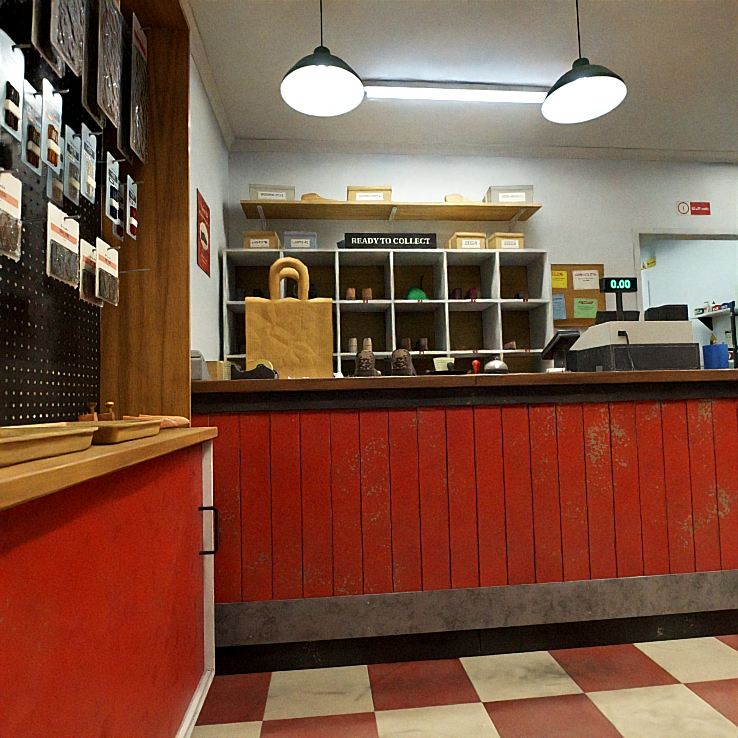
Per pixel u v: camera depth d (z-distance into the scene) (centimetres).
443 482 163.1
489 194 358.4
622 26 258.0
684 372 168.9
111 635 80.1
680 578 168.0
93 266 117.3
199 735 127.0
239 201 363.7
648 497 169.4
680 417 172.2
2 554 53.5
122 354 142.8
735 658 156.2
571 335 172.6
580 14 249.3
